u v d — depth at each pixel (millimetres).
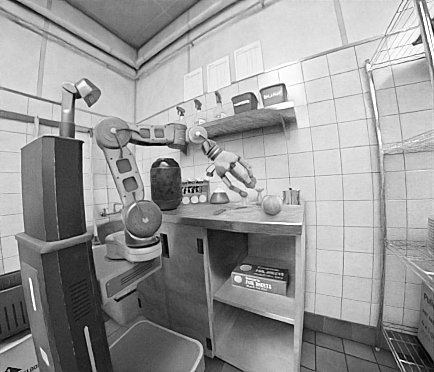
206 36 1293
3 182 882
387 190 737
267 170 1067
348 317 818
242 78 1130
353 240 818
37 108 1043
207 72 1286
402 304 693
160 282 836
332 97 854
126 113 1733
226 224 588
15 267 898
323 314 887
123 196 421
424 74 636
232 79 1177
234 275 760
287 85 980
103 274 417
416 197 674
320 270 904
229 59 1185
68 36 1196
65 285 299
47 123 1092
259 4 1043
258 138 1092
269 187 1063
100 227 1432
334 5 808
